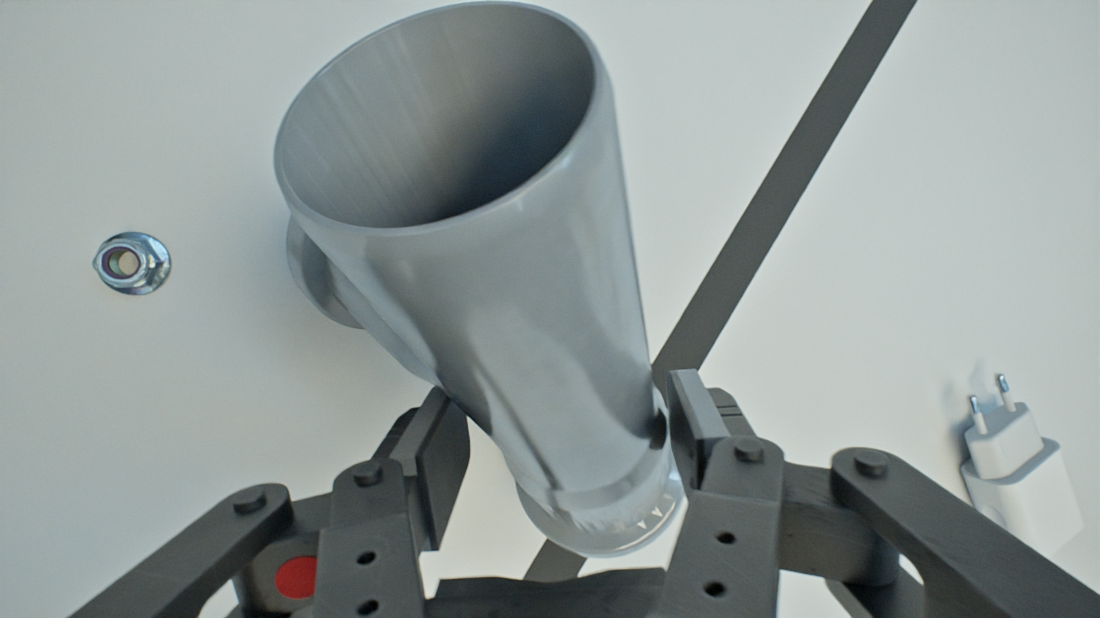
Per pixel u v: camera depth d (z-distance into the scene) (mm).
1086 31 271
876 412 244
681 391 128
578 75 72
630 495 139
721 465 96
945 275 252
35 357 154
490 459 194
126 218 158
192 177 163
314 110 71
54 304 154
